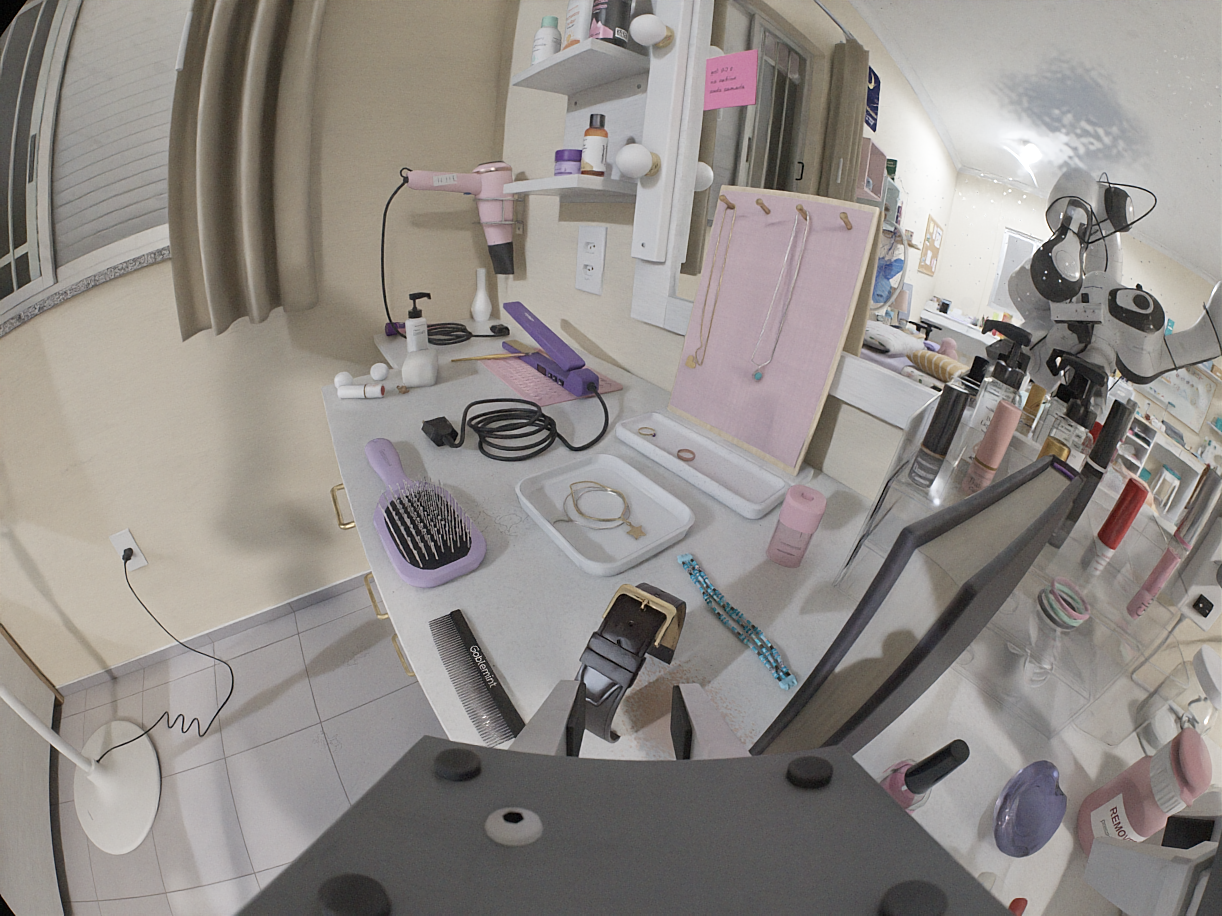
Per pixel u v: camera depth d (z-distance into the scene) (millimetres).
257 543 857
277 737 673
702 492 415
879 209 304
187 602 733
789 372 405
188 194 406
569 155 513
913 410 342
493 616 268
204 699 664
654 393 621
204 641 790
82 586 455
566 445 463
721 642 266
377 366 578
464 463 420
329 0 367
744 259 414
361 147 635
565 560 321
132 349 465
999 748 175
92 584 483
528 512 356
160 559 647
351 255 751
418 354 601
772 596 304
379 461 383
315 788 606
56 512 374
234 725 647
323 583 1047
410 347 705
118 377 456
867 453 425
